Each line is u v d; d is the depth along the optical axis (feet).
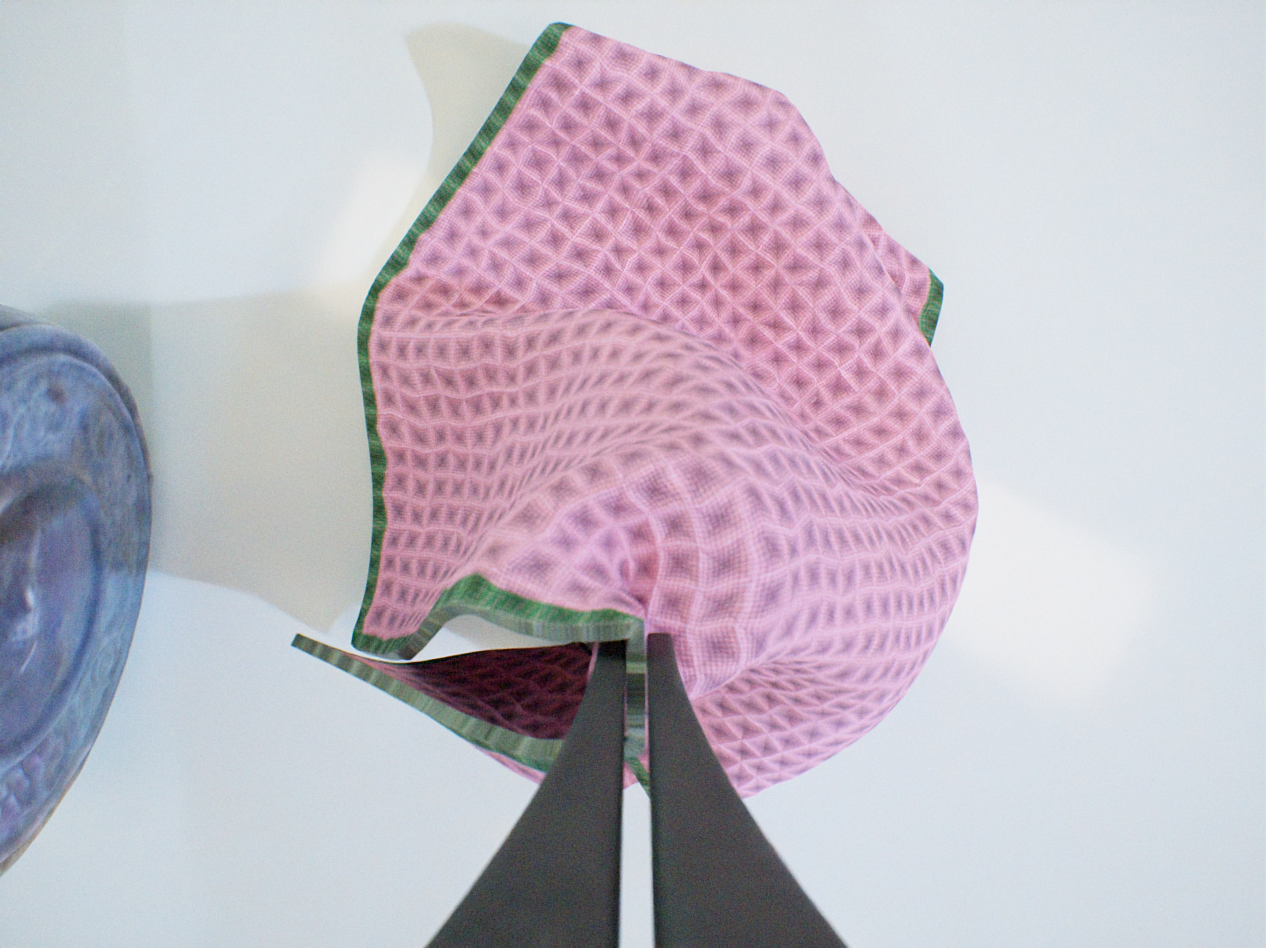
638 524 0.520
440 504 0.816
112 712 0.884
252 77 0.811
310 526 0.863
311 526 0.864
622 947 0.924
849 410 0.803
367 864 0.908
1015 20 0.814
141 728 0.887
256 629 0.876
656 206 0.789
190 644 0.876
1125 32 0.817
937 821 0.912
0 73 0.807
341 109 0.815
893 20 0.813
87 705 0.769
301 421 0.851
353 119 0.817
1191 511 0.875
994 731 0.901
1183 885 0.925
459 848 0.908
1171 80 0.823
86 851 0.902
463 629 0.879
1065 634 0.889
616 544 0.526
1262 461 0.870
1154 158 0.832
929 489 0.776
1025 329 0.850
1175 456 0.868
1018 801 0.911
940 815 0.911
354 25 0.806
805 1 0.810
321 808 0.900
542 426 0.723
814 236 0.757
